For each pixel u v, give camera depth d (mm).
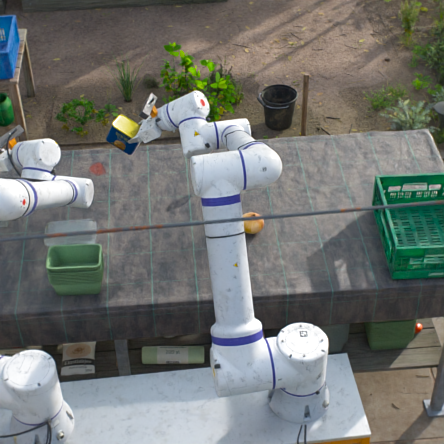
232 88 5205
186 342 3563
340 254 3164
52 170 3037
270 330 3603
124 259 3166
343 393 2908
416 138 3683
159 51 5765
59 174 3545
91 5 6199
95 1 6181
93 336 3081
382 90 5367
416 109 4992
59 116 5044
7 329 3024
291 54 5709
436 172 3509
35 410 2655
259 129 5085
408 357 3483
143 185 3482
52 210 3377
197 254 3178
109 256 3179
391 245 3037
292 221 3304
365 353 3502
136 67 5623
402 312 3123
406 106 4940
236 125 3141
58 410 2728
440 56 5470
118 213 3357
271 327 3121
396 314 3127
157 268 3128
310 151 3629
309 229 3268
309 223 3294
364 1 6227
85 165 3586
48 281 3089
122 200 3415
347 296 3046
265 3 6237
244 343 2651
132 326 3062
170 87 5338
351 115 5178
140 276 3099
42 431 2724
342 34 5891
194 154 3169
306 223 3294
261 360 2674
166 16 6123
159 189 3461
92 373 3452
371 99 5242
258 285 3055
